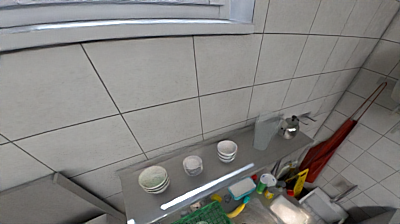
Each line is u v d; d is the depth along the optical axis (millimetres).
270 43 561
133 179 618
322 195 1862
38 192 415
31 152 396
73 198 498
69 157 466
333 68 917
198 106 598
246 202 1160
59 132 403
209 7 457
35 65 292
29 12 285
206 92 571
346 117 1351
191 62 464
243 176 660
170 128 601
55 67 312
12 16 275
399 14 831
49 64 303
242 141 823
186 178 636
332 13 604
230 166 695
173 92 503
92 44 320
